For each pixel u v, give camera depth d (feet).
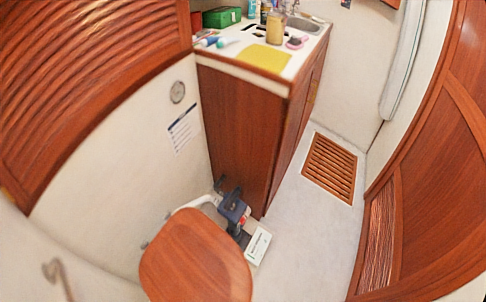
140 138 1.573
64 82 0.685
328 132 5.128
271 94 1.493
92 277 1.098
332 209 3.585
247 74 1.536
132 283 2.006
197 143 2.516
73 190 0.972
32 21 0.279
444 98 1.031
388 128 3.218
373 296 1.543
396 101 2.815
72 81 0.738
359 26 2.945
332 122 4.964
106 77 0.995
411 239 1.279
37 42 0.377
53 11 0.400
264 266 2.968
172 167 2.191
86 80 0.846
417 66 1.917
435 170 1.129
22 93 0.366
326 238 3.191
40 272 0.398
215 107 2.109
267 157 1.997
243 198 2.999
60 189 0.839
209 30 2.336
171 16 1.301
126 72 1.132
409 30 1.788
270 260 3.033
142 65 1.245
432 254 0.753
